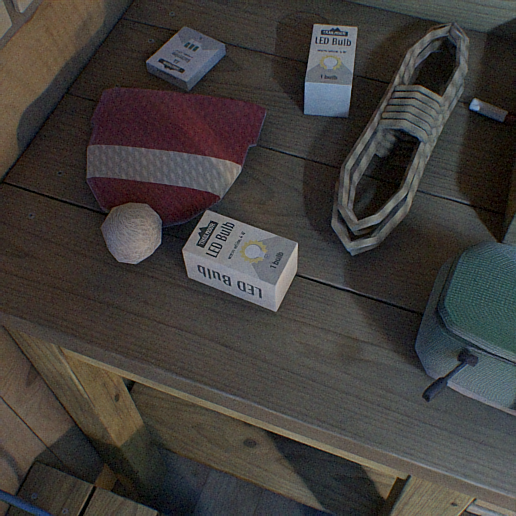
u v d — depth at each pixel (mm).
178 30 927
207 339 690
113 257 743
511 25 881
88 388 980
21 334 856
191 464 1523
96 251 748
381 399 652
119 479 1441
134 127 801
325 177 790
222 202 776
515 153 791
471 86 857
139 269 735
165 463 1526
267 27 923
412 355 674
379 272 724
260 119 807
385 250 737
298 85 866
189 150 777
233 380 667
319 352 679
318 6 942
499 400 609
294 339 687
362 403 651
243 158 781
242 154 782
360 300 707
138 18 941
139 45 913
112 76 885
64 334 698
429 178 785
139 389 1388
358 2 939
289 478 1288
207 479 1505
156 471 1434
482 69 872
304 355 678
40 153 822
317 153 809
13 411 994
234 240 686
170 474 1513
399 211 720
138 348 687
